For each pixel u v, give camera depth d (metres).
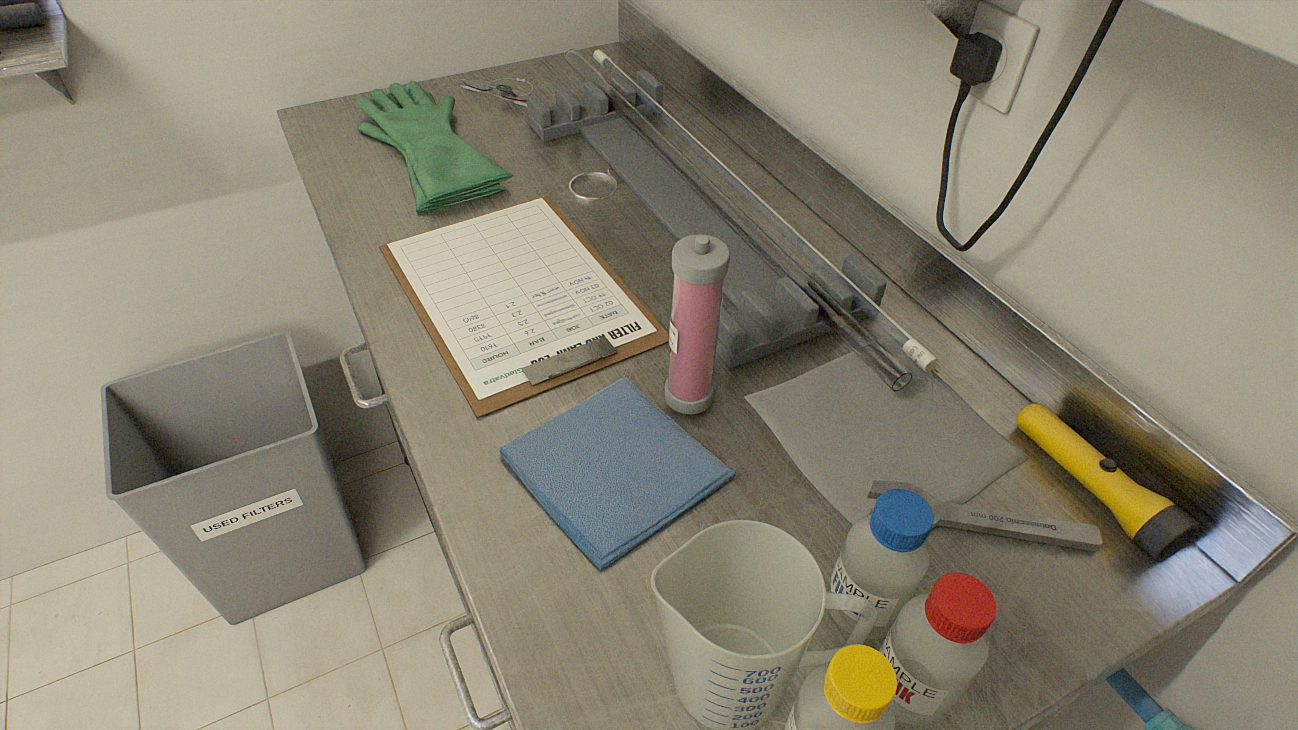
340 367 1.634
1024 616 0.648
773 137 1.077
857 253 0.988
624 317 0.890
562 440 0.757
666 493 0.718
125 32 1.091
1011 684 0.609
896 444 0.772
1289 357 0.618
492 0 1.295
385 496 1.740
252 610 1.516
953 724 0.587
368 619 1.538
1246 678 0.741
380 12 1.227
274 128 1.266
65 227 1.216
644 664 0.615
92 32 1.074
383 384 0.828
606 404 0.789
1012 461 0.759
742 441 0.773
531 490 0.719
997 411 0.806
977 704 0.597
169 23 1.108
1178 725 0.764
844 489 0.733
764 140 1.099
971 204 0.856
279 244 1.397
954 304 0.870
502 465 0.747
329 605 1.557
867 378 0.834
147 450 1.424
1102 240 0.730
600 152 1.135
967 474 0.747
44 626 1.517
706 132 1.192
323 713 1.412
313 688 1.443
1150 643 0.637
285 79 1.226
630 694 0.598
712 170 1.117
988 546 0.694
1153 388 0.731
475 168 1.062
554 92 1.273
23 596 1.559
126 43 1.100
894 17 0.870
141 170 1.214
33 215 1.185
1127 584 0.671
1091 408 0.751
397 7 1.234
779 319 0.827
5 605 1.545
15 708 1.409
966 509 0.707
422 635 1.517
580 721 0.584
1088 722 0.949
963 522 0.698
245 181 1.298
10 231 1.184
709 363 0.747
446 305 0.899
